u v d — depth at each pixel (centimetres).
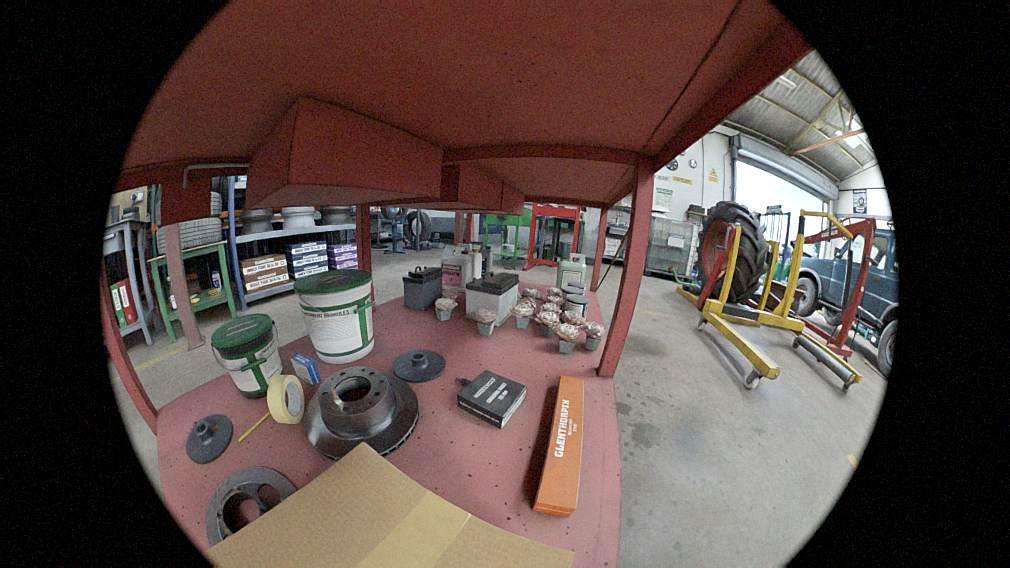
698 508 26.5
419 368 61.1
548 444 37.9
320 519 9.1
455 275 135.1
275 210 162.1
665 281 331.5
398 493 14.6
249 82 9.6
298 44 8.7
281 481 18.6
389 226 620.4
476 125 43.4
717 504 24.6
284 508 8.1
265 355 36.8
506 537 11.7
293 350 57.8
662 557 17.9
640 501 35.2
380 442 34.2
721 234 189.5
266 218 122.6
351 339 58.2
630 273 53.4
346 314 53.2
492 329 88.9
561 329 75.3
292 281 156.6
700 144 320.3
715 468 36.2
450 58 19.5
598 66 18.3
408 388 51.1
